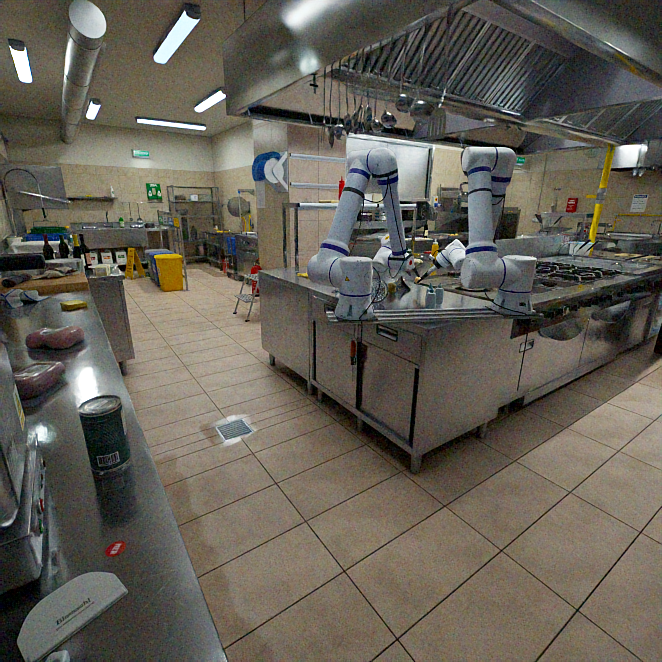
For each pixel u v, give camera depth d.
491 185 1.982
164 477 2.080
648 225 6.860
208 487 2.011
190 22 3.117
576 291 2.684
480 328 2.060
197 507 1.878
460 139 4.561
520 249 4.084
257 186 4.441
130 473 0.823
